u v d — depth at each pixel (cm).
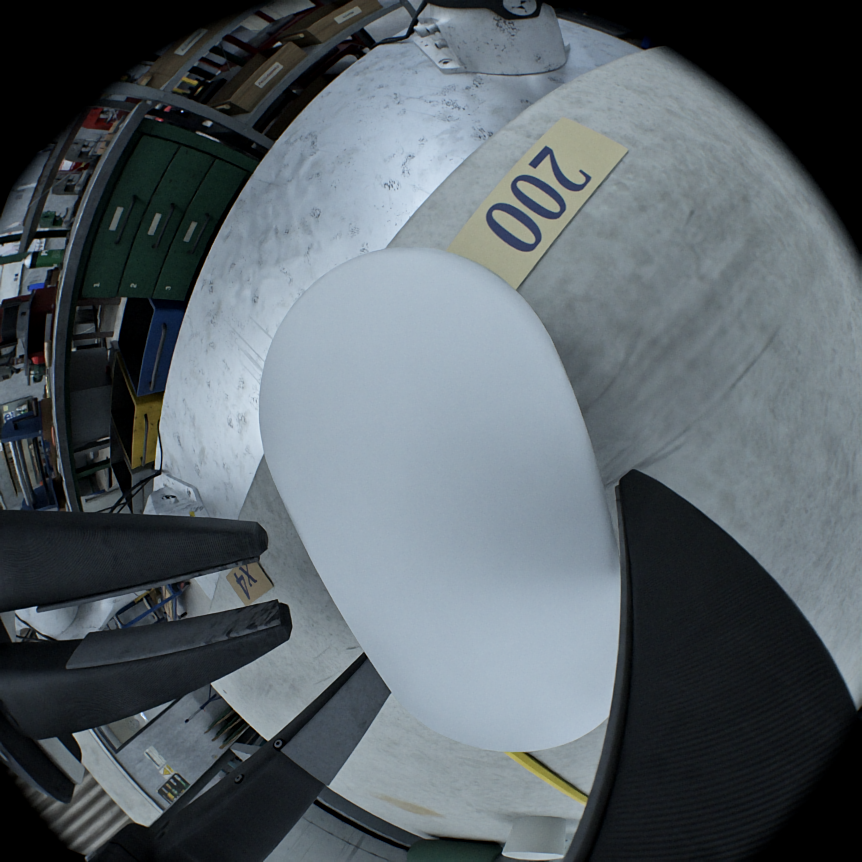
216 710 296.4
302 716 6.3
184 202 38.6
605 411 6.8
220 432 37.3
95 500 167.8
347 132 17.7
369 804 27.7
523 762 11.2
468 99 12.6
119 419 98.3
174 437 43.9
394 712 14.4
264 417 5.1
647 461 6.6
